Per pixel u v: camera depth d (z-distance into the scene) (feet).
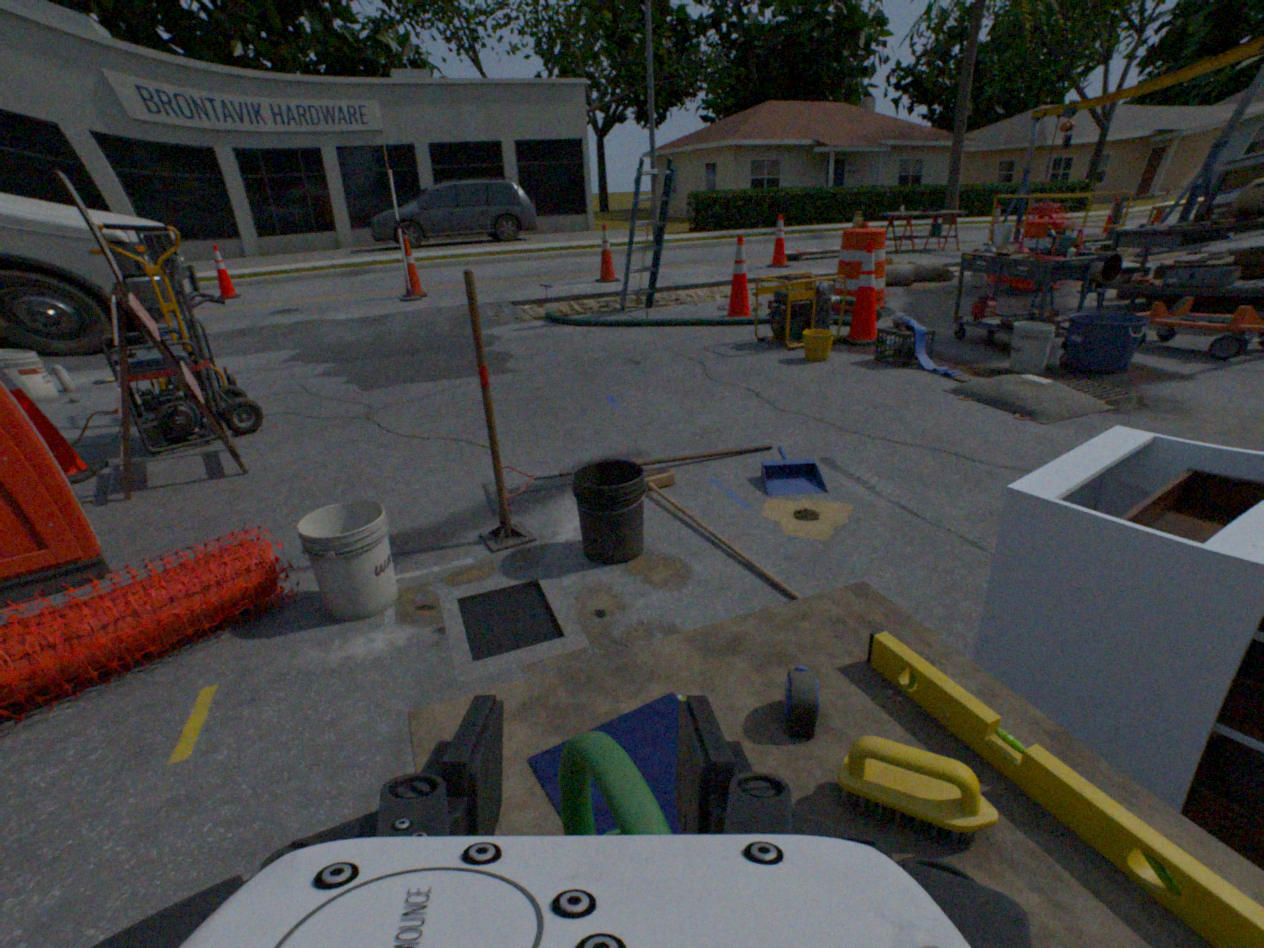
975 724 2.549
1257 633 3.810
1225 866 2.183
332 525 8.428
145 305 24.060
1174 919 2.030
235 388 15.876
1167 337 19.856
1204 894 1.952
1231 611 3.804
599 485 9.531
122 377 11.197
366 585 7.997
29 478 8.415
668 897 0.274
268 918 0.261
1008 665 5.050
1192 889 1.971
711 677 3.043
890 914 0.272
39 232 22.599
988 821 2.156
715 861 0.308
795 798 2.425
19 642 6.539
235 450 12.437
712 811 0.440
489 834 0.498
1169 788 4.358
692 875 0.293
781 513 10.323
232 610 7.733
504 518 9.708
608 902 0.268
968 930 0.336
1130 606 4.203
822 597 3.596
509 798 2.473
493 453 9.308
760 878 0.293
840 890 0.287
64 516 8.734
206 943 0.255
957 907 0.352
